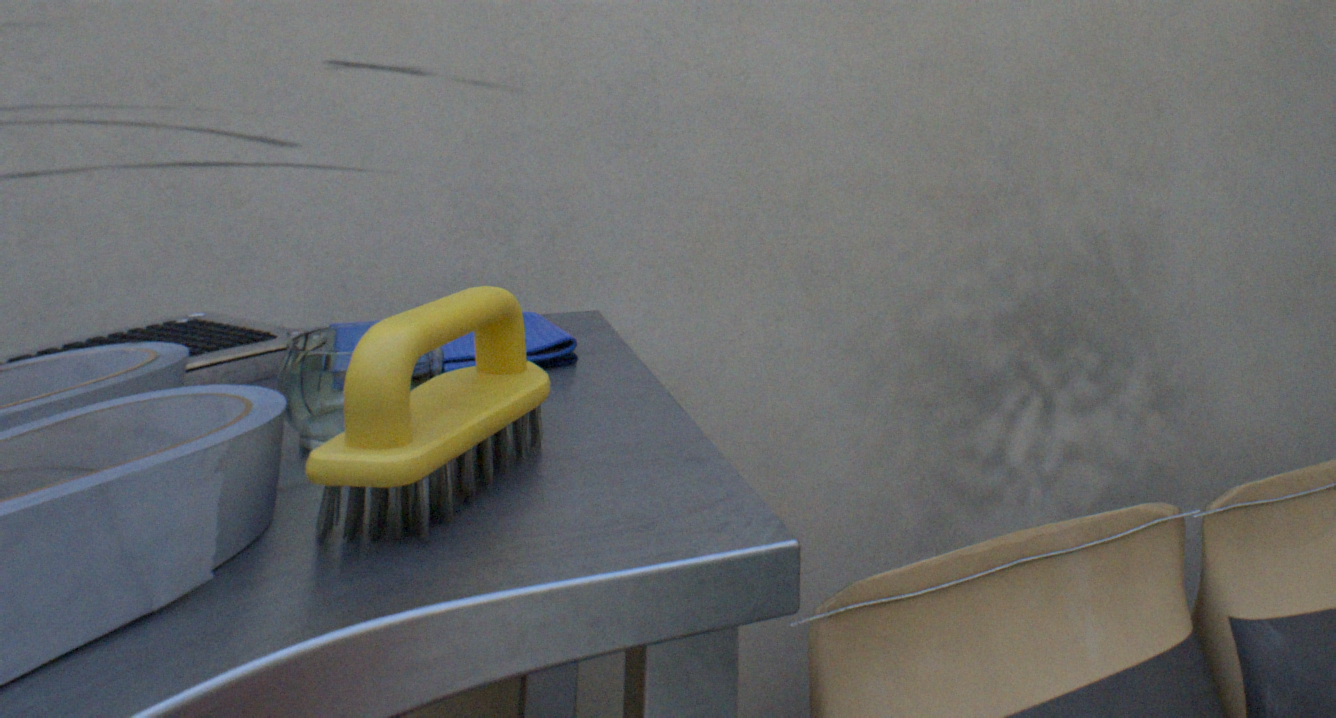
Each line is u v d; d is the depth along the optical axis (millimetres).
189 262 709
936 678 700
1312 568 879
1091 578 797
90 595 320
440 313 408
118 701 292
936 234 995
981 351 1003
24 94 682
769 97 931
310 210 749
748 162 914
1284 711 802
